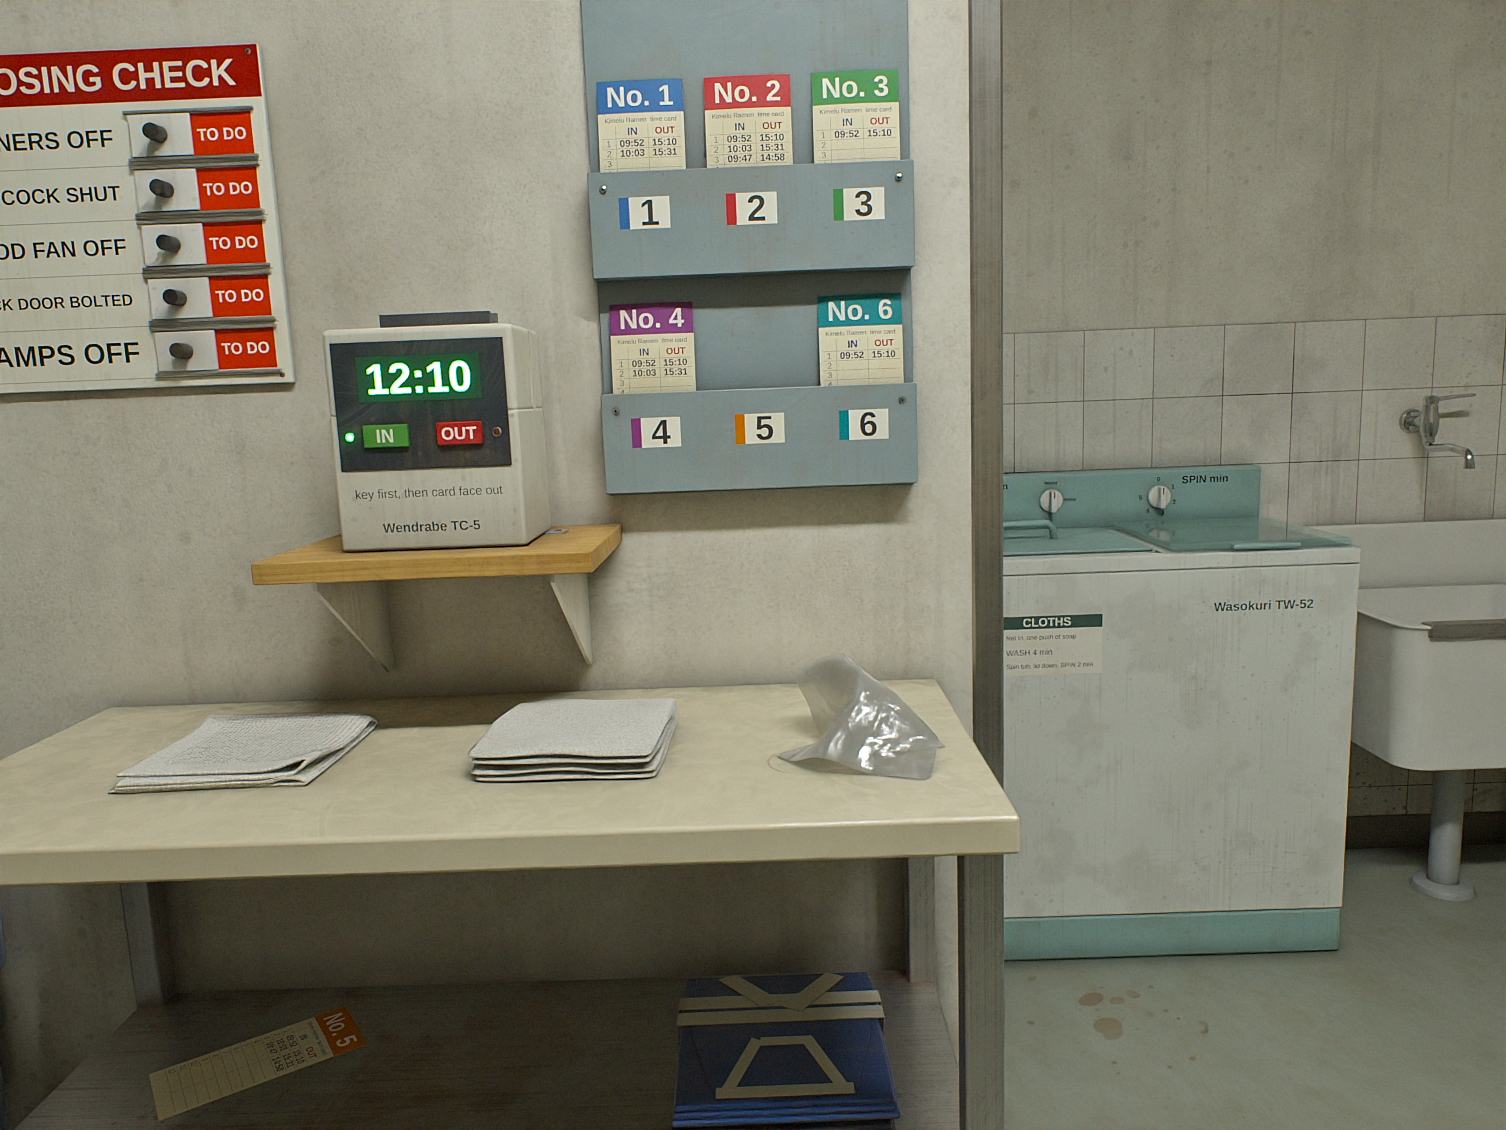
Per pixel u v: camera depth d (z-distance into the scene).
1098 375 2.259
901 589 1.117
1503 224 2.207
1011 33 2.157
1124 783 1.942
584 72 1.039
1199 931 1.986
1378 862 2.349
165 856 0.766
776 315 1.069
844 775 0.851
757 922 1.177
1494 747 1.984
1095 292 2.235
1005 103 2.178
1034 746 1.933
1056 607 1.892
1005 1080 1.660
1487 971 1.908
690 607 1.122
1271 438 2.277
